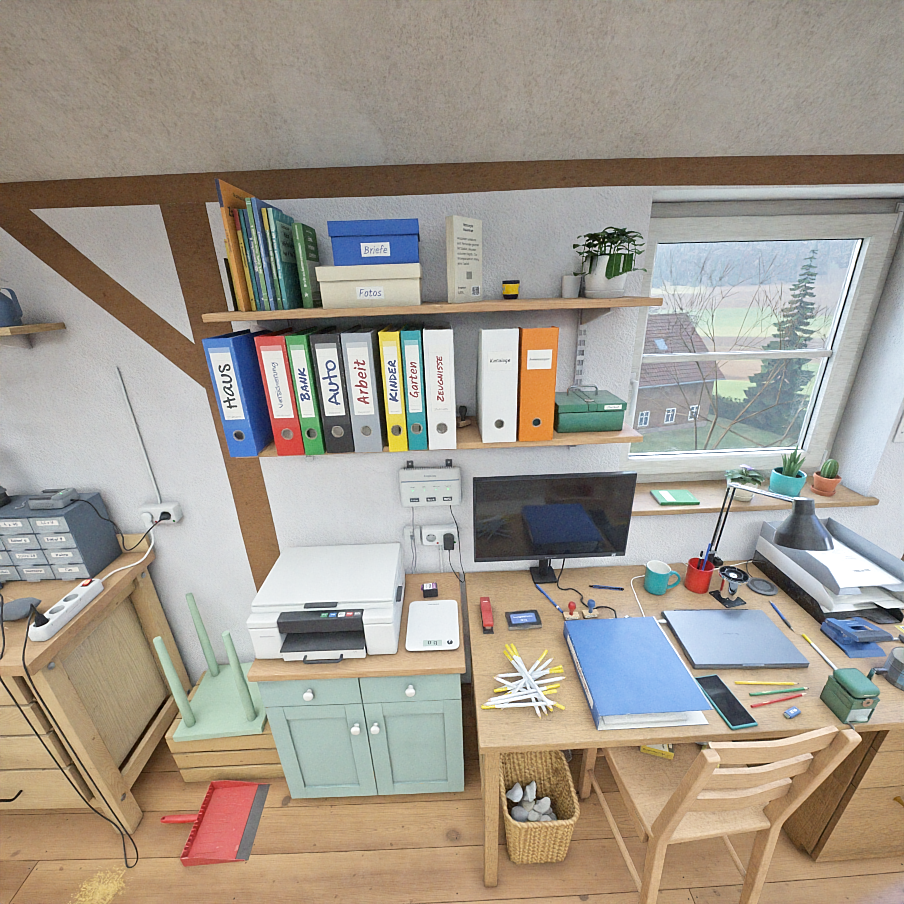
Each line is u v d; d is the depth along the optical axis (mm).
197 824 1488
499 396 1153
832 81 1002
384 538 1637
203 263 1254
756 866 1134
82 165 1128
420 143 1118
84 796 1374
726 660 1195
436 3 842
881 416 1548
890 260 1482
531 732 1046
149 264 1253
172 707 1757
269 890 1333
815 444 1726
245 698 1514
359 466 1519
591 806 1527
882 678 1143
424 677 1292
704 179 1203
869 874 1311
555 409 1254
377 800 1569
